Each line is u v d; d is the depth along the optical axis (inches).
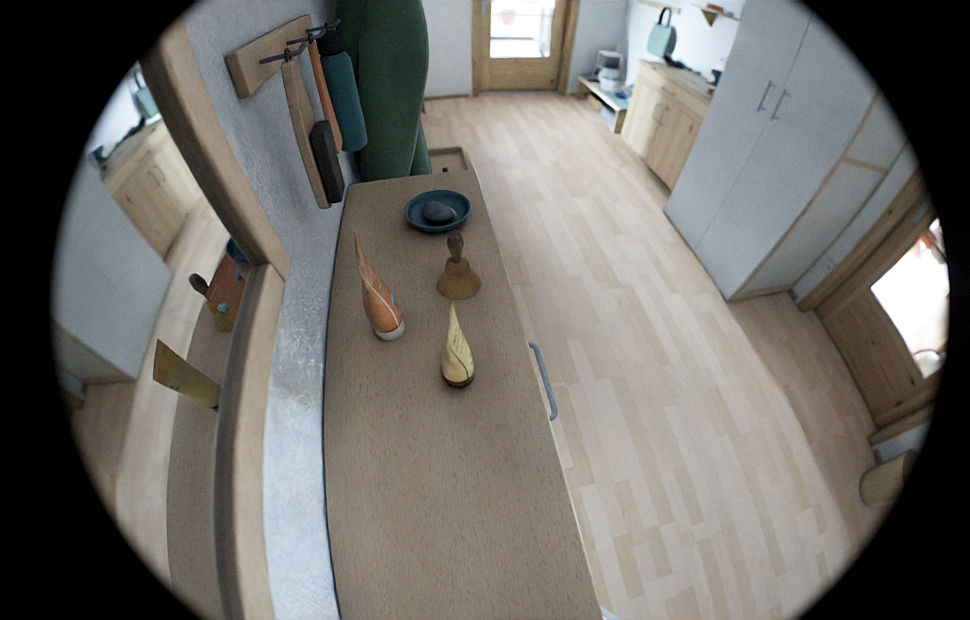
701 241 72.34
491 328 18.20
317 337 16.54
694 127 71.54
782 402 53.89
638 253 75.22
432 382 16.31
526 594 10.82
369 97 22.52
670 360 59.37
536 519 12.73
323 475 13.53
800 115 38.67
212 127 6.96
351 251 21.28
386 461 13.96
